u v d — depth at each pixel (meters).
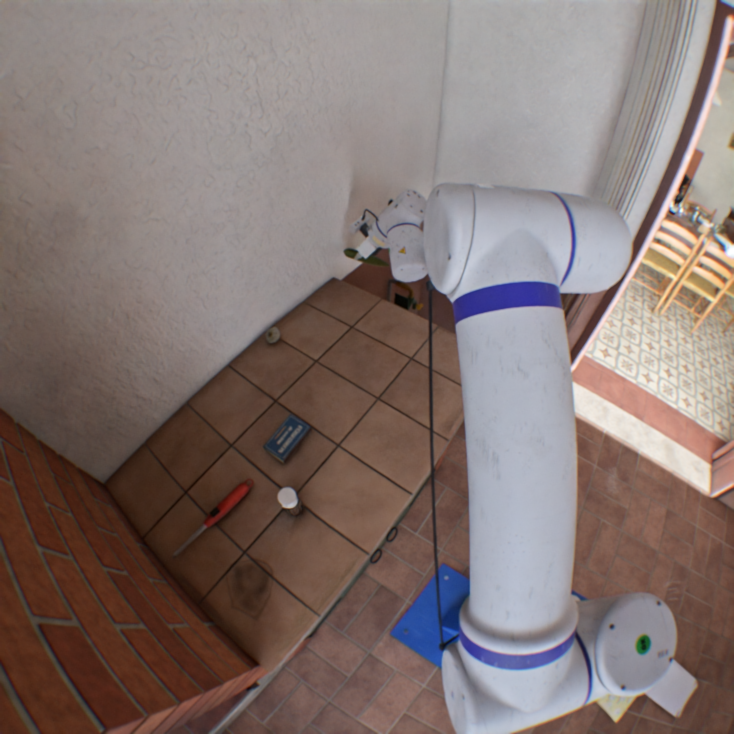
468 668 0.317
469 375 0.360
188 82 0.467
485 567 0.331
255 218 0.810
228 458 0.803
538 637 0.282
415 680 1.086
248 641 0.544
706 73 0.495
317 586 0.624
